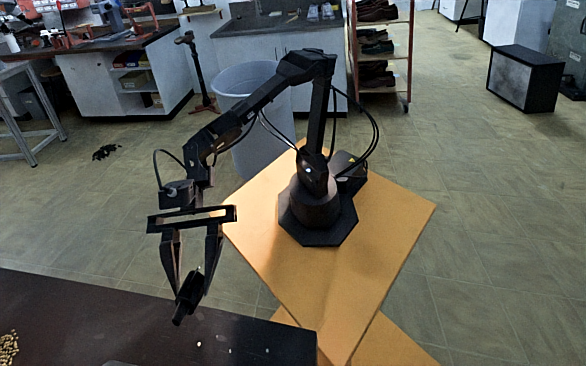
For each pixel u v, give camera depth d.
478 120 2.117
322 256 0.643
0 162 2.641
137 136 2.649
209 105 2.852
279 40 2.195
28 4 3.305
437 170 1.749
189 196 0.416
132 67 2.671
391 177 1.748
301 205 0.689
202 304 1.281
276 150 1.763
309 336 0.463
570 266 1.208
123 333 0.510
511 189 1.568
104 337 0.510
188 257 1.486
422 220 0.686
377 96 2.625
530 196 1.516
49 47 2.877
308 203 0.680
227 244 1.514
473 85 2.559
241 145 1.767
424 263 1.293
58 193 2.114
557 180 1.580
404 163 1.835
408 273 1.266
